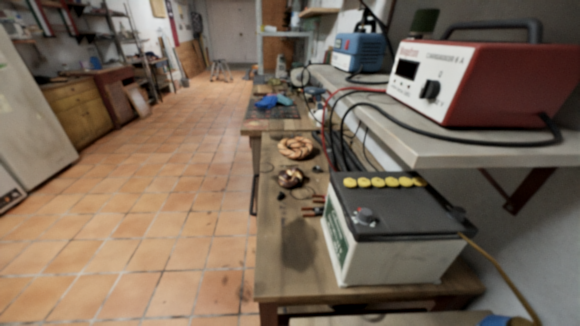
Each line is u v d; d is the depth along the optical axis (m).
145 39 4.594
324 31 1.683
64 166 2.195
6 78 1.718
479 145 0.264
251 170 2.308
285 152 0.826
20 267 1.340
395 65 0.416
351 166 0.761
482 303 0.451
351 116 1.154
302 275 0.438
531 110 0.281
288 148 0.919
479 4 0.449
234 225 1.649
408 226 0.342
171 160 2.469
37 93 1.947
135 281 1.272
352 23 1.124
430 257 0.375
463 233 0.340
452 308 0.469
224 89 5.552
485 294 0.444
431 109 0.315
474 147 0.259
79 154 2.567
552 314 0.339
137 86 3.574
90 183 2.083
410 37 0.502
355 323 0.392
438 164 0.248
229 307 1.157
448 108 0.285
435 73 0.308
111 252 1.437
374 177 0.458
